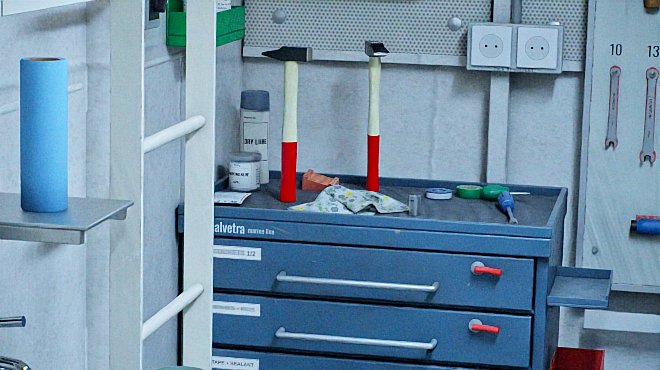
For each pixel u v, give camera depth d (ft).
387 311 10.688
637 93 11.534
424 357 10.689
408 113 12.223
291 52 11.120
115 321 8.257
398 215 10.952
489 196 11.479
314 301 10.779
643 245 11.696
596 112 11.611
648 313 12.111
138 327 8.238
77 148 9.025
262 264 10.804
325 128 12.365
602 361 10.955
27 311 8.450
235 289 10.925
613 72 11.400
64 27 8.726
